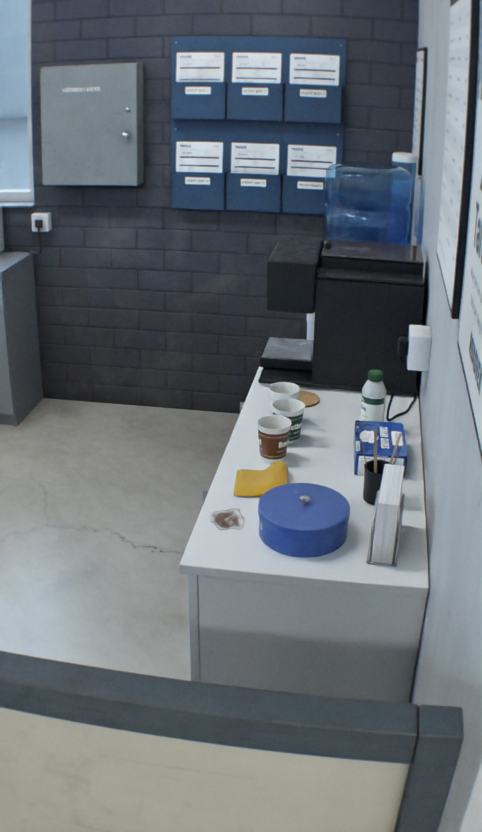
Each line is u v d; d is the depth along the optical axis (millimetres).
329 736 676
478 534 922
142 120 3566
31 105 3620
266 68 3393
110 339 4059
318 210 3594
